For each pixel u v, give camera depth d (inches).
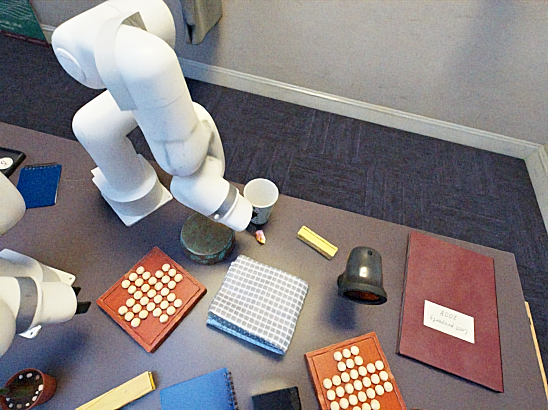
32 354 21.42
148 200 27.08
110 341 22.41
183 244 25.54
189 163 16.89
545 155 84.24
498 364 23.88
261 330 21.31
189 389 21.12
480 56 70.74
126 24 14.38
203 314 24.17
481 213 77.86
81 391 20.58
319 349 22.72
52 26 91.64
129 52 12.23
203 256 25.21
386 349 24.26
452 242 30.53
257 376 22.24
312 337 24.14
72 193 28.80
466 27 66.50
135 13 14.38
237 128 84.95
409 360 24.00
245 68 88.08
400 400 21.46
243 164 78.08
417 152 87.63
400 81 80.38
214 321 22.86
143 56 12.33
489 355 24.18
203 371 22.03
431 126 88.92
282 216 30.00
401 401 21.43
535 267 70.78
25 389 17.94
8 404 18.22
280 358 23.06
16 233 26.07
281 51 81.11
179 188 19.17
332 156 83.09
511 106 79.06
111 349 22.14
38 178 28.94
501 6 61.97
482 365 23.70
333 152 83.96
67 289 17.36
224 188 20.56
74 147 31.80
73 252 25.73
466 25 66.18
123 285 23.19
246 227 23.00
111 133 20.72
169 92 13.65
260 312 22.21
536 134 84.10
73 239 26.35
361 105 88.69
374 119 91.54
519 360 24.94
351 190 77.32
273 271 24.09
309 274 27.00
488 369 23.59
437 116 86.56
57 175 29.36
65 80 87.88
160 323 22.49
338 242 29.10
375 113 89.67
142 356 22.11
